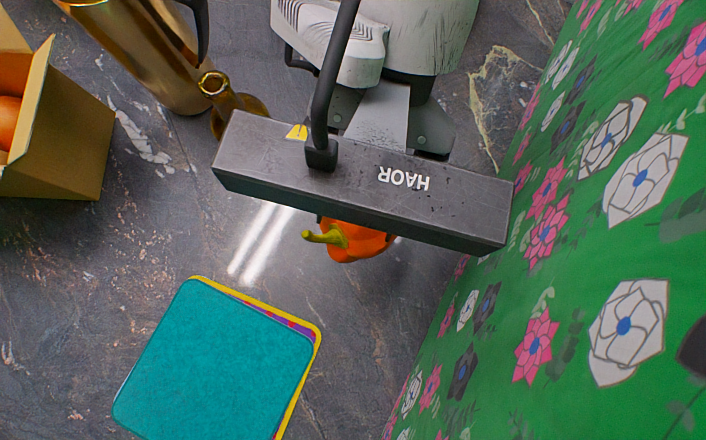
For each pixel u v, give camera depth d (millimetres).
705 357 116
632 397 136
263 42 644
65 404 538
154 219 588
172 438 519
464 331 370
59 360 550
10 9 672
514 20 639
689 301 131
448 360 376
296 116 615
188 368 536
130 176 603
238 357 537
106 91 634
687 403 115
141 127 620
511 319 273
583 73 387
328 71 112
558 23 635
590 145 281
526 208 361
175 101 564
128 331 555
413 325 545
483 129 602
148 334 554
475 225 154
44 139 492
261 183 155
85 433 529
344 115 265
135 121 622
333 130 283
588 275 201
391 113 194
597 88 325
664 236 159
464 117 607
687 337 125
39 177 487
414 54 212
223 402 526
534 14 640
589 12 490
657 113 210
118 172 605
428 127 260
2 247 586
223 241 578
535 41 630
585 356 172
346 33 111
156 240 581
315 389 532
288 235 577
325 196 154
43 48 442
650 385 131
